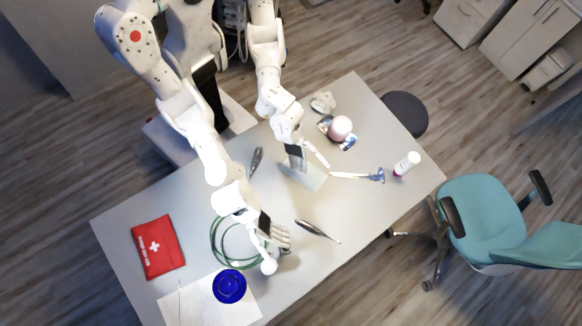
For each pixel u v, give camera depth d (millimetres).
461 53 2808
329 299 1893
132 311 1731
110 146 2074
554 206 2335
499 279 2063
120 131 2123
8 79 1926
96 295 1734
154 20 2337
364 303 1908
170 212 1139
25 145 1998
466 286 2020
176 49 1028
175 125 950
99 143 2072
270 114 1035
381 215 1234
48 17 1584
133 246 1079
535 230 2236
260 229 935
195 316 1023
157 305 1020
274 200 1204
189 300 1039
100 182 1978
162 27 2433
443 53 2774
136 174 2028
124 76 2286
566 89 2187
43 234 1812
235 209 867
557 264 1065
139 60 779
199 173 1207
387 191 1275
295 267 1123
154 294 1031
